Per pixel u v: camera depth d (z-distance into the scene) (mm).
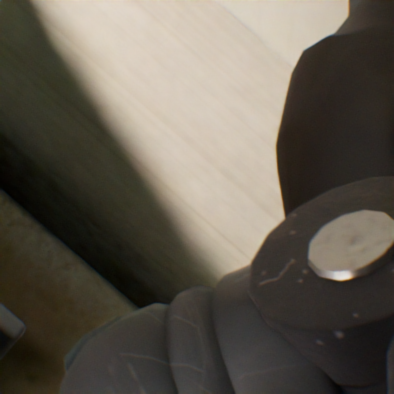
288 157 116
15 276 341
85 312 345
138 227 343
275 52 171
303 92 117
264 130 267
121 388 65
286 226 69
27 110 332
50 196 365
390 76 111
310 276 64
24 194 376
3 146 360
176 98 280
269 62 248
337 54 115
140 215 337
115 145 316
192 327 65
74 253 353
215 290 69
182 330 66
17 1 293
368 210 66
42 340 337
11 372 330
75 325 342
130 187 328
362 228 65
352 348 60
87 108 310
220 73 262
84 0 274
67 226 374
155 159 308
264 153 274
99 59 289
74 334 341
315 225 68
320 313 61
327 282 63
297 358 62
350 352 60
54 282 345
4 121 346
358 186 70
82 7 277
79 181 345
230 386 63
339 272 62
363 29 116
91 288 349
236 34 248
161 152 303
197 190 306
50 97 318
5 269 341
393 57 112
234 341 64
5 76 325
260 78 254
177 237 332
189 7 251
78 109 314
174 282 355
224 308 66
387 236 63
